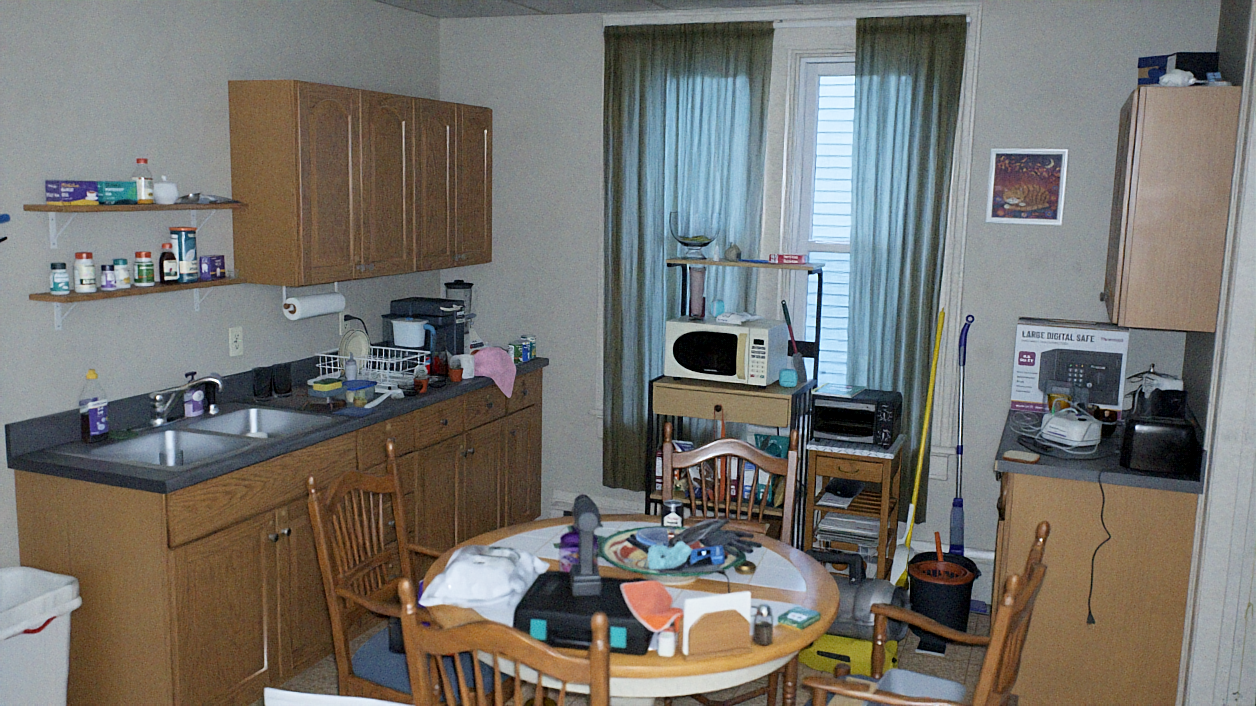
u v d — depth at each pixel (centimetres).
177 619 320.3
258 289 432.2
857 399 439.0
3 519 334.1
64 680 323.2
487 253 536.3
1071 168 440.4
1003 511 362.7
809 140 486.9
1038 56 439.4
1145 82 397.7
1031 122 443.6
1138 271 350.2
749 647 242.5
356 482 313.9
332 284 475.8
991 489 469.2
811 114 485.0
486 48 530.9
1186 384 418.2
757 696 357.6
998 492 468.3
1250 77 315.3
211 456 366.1
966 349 465.3
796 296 495.2
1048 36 437.0
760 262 464.3
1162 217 345.5
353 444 394.8
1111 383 423.7
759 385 451.9
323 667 399.0
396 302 496.2
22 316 334.6
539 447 544.1
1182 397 367.3
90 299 339.4
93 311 359.1
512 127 531.4
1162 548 345.2
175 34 382.2
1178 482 338.1
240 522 343.3
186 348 398.9
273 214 407.6
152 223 379.4
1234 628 325.2
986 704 234.1
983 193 454.2
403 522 329.0
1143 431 343.6
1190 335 418.7
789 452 354.9
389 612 283.1
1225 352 318.8
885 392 453.9
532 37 521.0
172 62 382.0
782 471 356.4
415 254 476.8
